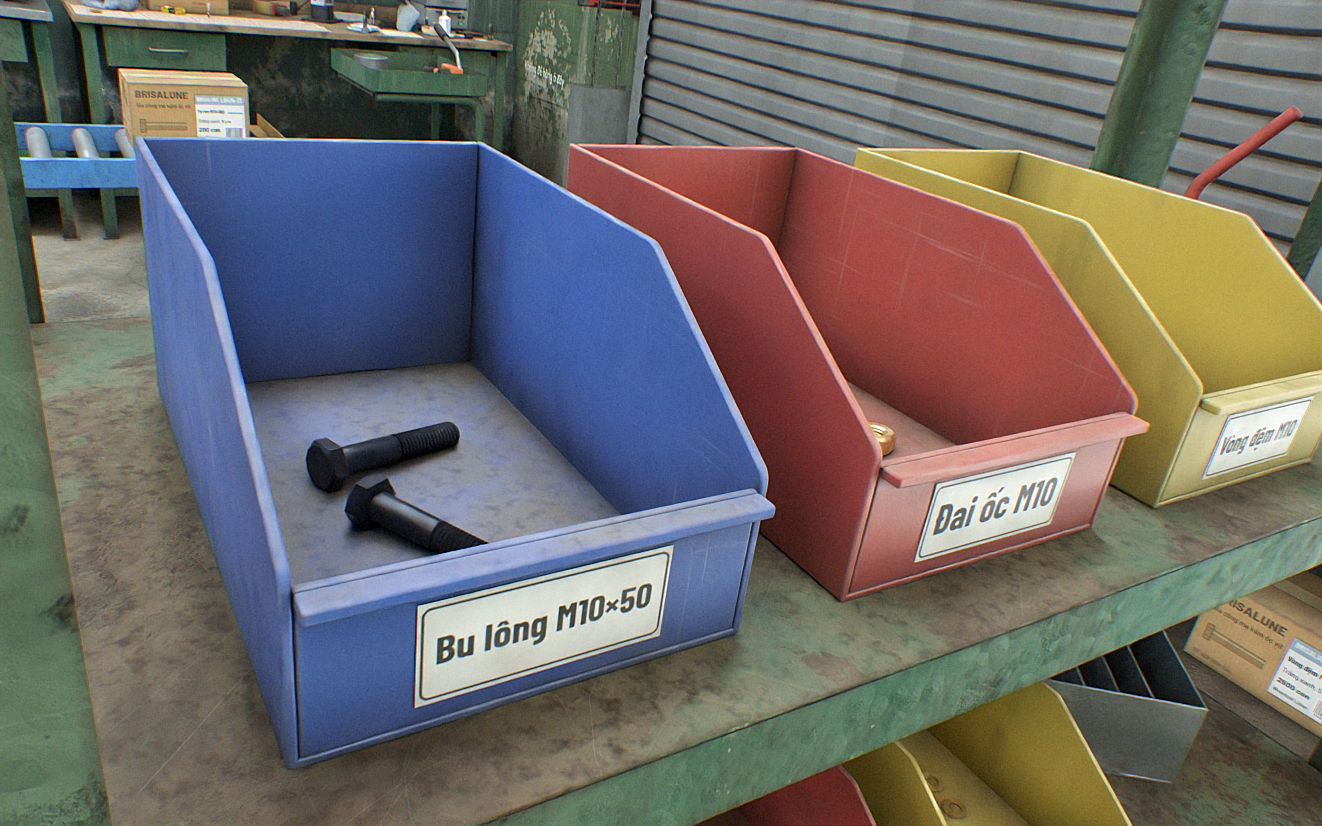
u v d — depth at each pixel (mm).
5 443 128
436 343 426
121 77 2616
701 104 3611
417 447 347
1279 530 394
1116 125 755
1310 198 1935
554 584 239
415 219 397
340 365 408
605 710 252
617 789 238
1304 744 1731
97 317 3109
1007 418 397
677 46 3714
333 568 288
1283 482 436
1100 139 756
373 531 308
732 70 3430
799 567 324
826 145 3078
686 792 255
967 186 451
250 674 249
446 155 392
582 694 257
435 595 211
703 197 466
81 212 4063
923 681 295
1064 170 547
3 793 150
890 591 318
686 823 261
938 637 299
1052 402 378
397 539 305
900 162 484
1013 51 2462
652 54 3844
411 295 410
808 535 316
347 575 209
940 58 2666
